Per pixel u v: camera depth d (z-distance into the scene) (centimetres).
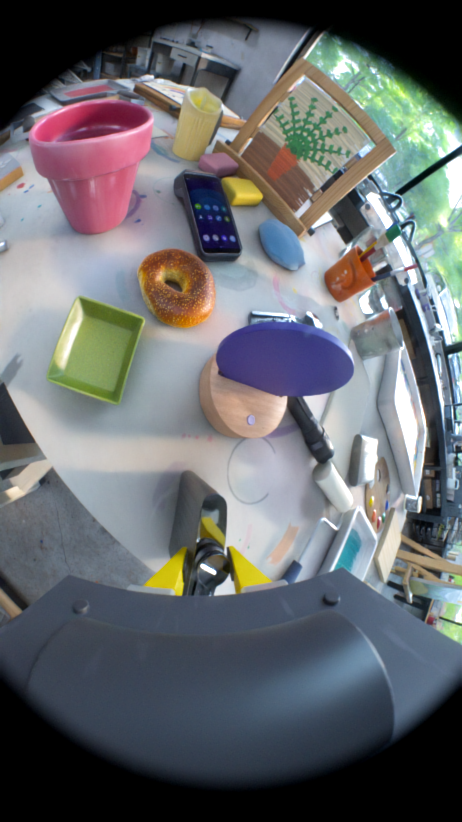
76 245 16.1
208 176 21.2
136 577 73.4
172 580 8.0
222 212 22.9
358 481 31.5
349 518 30.3
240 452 23.5
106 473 16.5
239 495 22.8
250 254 28.3
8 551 42.8
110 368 17.3
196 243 22.3
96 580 63.8
